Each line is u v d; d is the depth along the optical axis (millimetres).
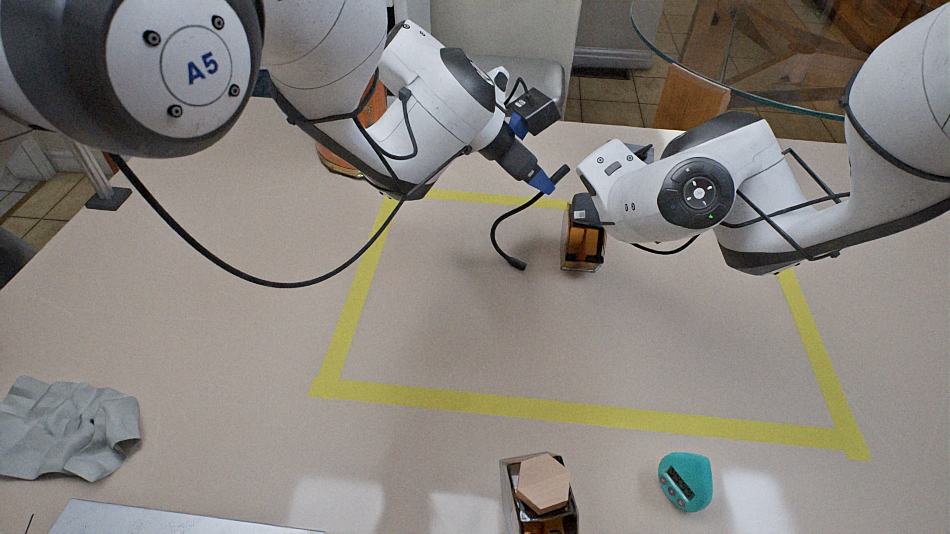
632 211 568
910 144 352
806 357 825
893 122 353
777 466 703
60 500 653
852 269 960
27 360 791
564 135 1247
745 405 764
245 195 1069
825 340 848
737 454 713
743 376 798
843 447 723
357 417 738
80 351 804
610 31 2961
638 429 735
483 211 1050
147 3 213
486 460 700
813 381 795
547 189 821
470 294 899
